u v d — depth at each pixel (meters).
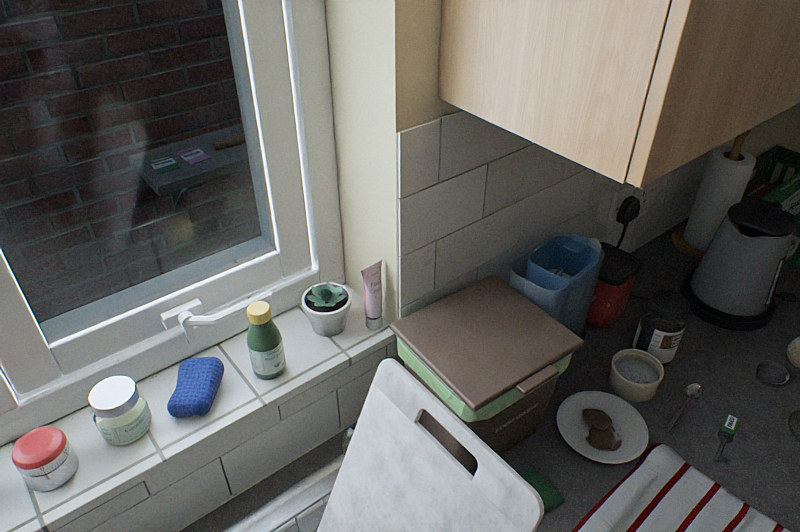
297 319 1.028
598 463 0.990
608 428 1.037
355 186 0.939
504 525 0.574
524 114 0.702
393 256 0.929
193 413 0.848
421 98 0.797
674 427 1.047
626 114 0.597
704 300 1.254
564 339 0.913
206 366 0.888
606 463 0.990
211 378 0.876
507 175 0.986
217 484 0.905
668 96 0.565
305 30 0.812
